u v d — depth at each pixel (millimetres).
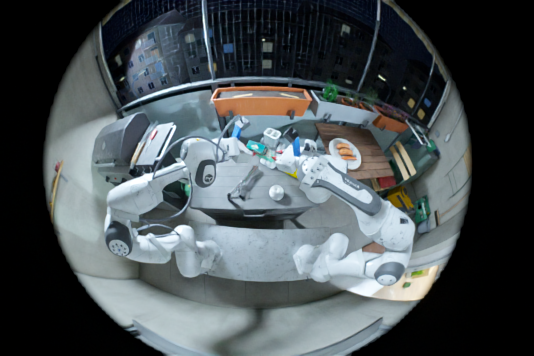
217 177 903
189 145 383
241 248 761
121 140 499
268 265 694
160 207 1118
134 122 585
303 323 388
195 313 485
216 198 818
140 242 288
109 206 198
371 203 224
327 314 420
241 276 648
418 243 627
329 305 551
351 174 723
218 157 444
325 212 1287
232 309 682
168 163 1031
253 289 859
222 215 1004
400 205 986
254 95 756
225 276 641
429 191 865
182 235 455
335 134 923
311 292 800
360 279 770
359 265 279
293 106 756
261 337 276
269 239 797
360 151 833
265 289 859
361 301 390
